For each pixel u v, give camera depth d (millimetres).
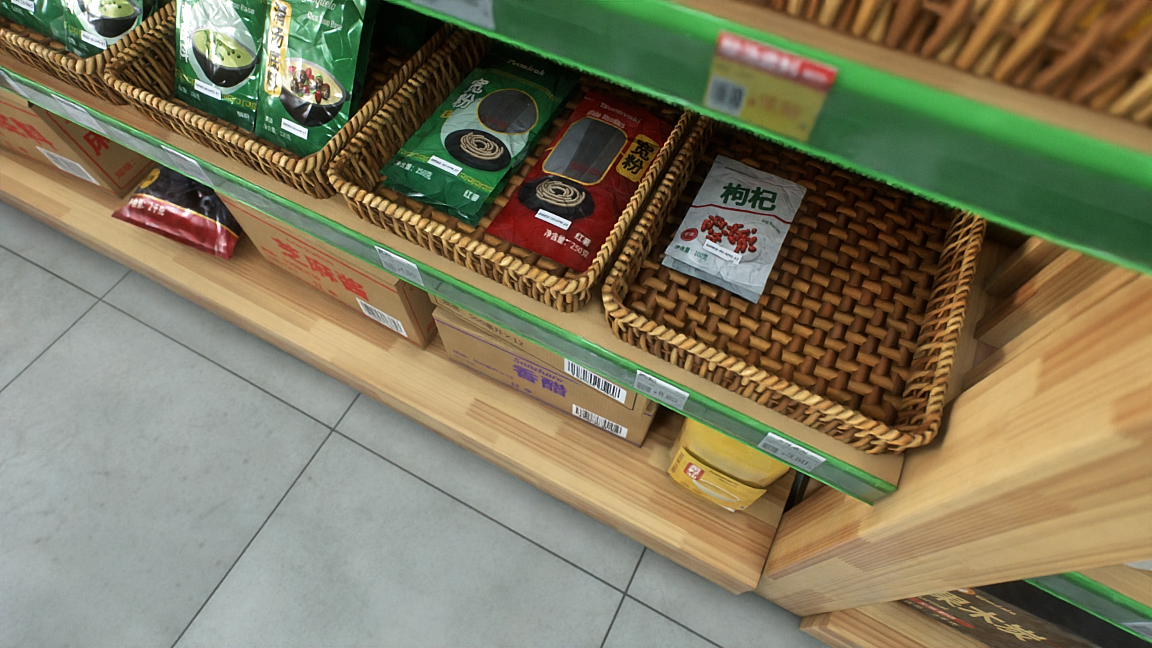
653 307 661
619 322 596
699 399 620
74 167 1216
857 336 644
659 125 779
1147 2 220
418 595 1027
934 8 257
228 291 1158
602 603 1023
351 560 1053
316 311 1138
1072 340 406
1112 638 714
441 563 1051
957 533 513
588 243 687
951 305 604
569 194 712
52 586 1033
